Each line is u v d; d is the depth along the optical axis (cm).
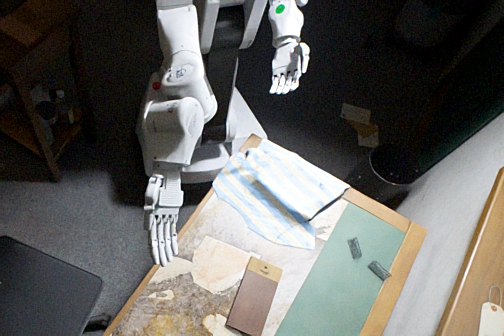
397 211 157.8
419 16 220.7
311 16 254.4
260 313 96.6
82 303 127.4
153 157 67.9
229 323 95.4
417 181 157.6
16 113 188.8
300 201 107.1
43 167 202.1
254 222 107.8
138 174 201.9
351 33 248.9
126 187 198.5
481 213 96.9
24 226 188.2
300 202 106.9
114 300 174.7
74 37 147.6
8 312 126.1
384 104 225.6
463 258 92.1
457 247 97.6
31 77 140.7
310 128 217.0
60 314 125.2
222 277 101.4
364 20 254.2
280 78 112.6
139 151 188.8
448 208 115.9
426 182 147.1
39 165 202.5
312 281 101.9
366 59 239.9
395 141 215.0
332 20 253.4
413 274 110.9
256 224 107.6
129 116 217.1
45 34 133.1
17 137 186.4
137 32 244.2
